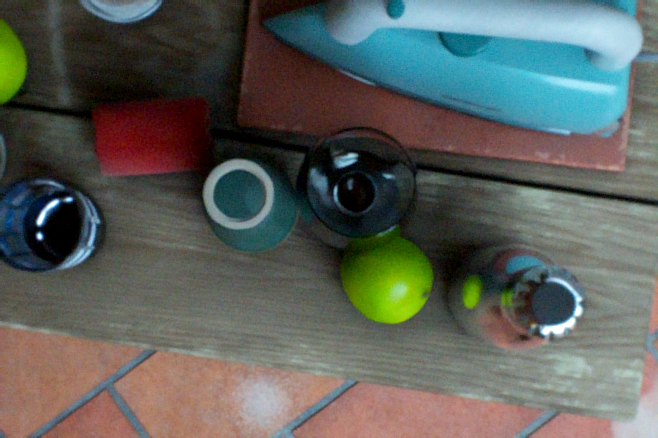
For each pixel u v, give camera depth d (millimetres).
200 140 815
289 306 866
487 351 866
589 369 866
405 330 866
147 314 865
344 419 1720
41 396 1717
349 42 792
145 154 818
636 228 870
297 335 866
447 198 870
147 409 1718
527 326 643
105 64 872
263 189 730
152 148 815
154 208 868
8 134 869
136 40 873
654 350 1730
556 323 640
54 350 1720
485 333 733
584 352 867
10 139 869
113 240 867
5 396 1717
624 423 1722
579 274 869
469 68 788
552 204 871
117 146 814
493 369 866
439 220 870
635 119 874
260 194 730
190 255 867
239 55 873
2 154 862
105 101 871
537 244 869
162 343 865
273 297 867
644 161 873
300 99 858
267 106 858
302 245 868
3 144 859
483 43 777
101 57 872
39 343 1720
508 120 852
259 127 858
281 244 868
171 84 872
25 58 840
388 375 865
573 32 718
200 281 867
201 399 1719
